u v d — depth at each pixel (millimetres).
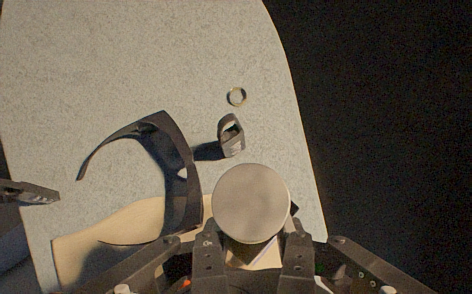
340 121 1148
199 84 300
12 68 308
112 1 301
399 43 1127
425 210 1148
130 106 304
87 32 303
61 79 306
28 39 306
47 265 315
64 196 311
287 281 81
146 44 301
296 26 1141
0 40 307
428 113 1132
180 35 299
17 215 777
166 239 121
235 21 296
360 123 1145
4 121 311
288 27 1142
